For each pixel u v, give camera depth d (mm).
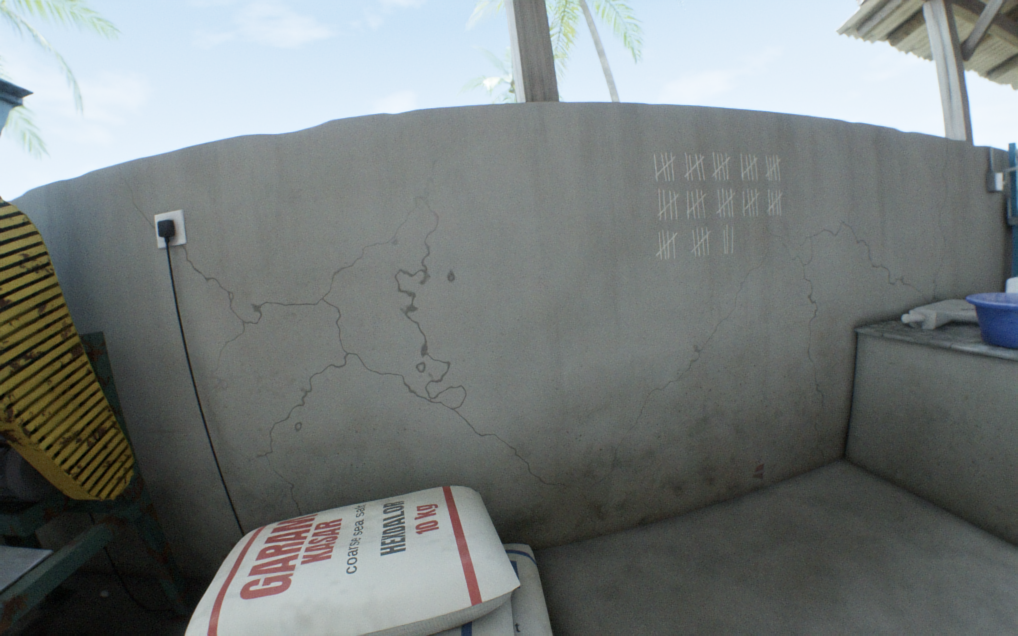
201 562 841
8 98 463
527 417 897
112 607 695
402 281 824
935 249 1035
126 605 710
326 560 472
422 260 823
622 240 875
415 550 489
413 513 586
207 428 774
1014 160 1001
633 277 889
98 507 652
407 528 550
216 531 836
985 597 454
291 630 381
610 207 862
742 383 970
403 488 882
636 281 891
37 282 509
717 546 847
